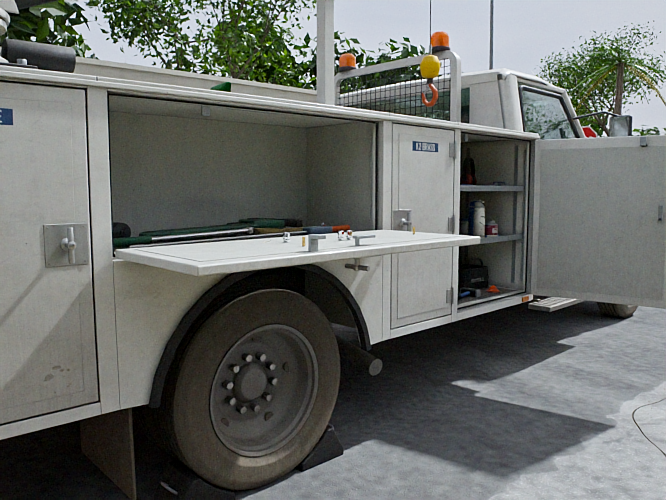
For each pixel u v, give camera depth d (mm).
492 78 3806
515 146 3577
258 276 3035
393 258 2653
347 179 2760
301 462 2431
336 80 4688
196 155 2537
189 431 2017
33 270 1598
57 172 1623
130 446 1860
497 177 3690
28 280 1591
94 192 1702
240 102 2028
